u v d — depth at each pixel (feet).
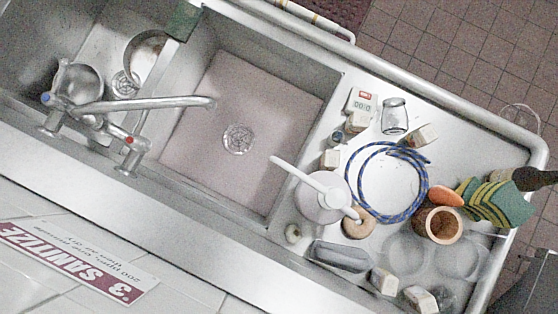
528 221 5.796
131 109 2.144
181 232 2.060
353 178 2.957
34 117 2.953
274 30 3.068
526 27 6.123
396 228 2.923
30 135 2.161
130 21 4.172
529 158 3.003
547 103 5.997
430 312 2.543
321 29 2.984
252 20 3.073
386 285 2.553
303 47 3.058
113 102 2.116
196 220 2.132
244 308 1.864
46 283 1.176
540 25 6.131
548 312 2.679
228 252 2.066
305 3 6.040
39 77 3.745
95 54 4.125
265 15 2.998
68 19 3.746
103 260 1.541
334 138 2.816
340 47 2.954
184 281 1.815
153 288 1.548
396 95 3.033
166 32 2.993
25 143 2.117
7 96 2.966
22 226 1.472
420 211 2.830
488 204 2.500
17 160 2.048
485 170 2.985
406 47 6.045
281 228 2.905
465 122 3.022
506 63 6.054
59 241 1.508
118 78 4.100
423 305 2.544
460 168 2.983
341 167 2.964
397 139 2.996
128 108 2.134
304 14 3.169
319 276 2.364
